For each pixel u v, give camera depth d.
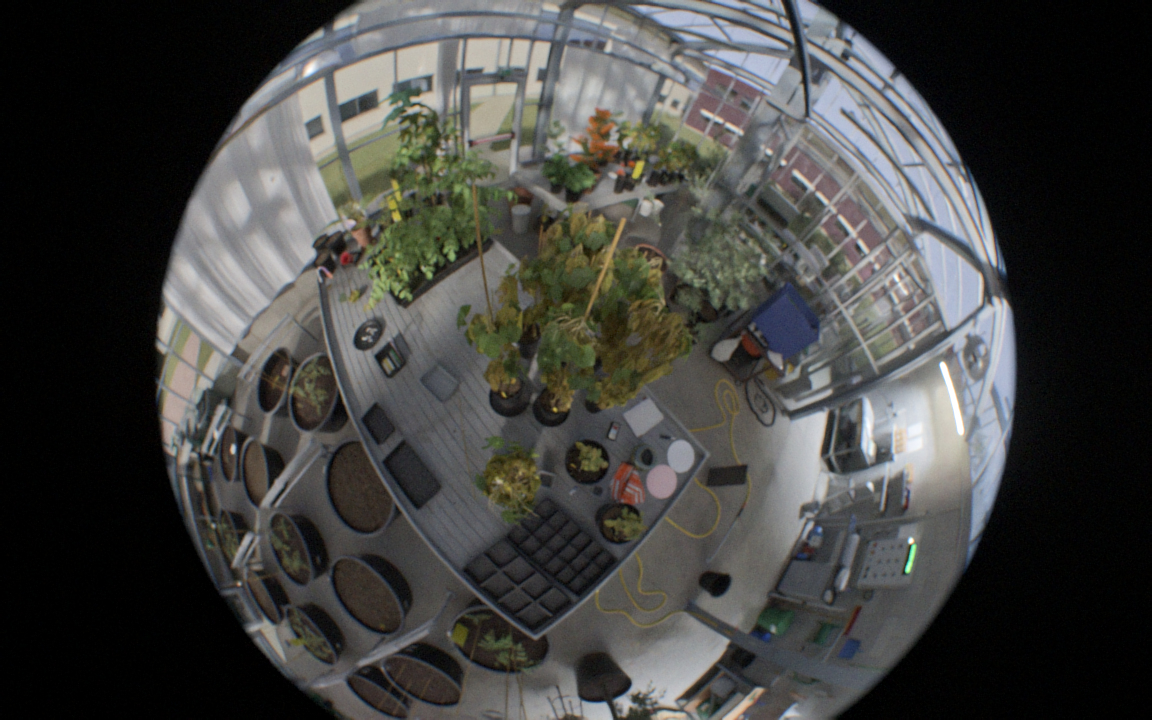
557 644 1.274
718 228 2.087
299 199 0.914
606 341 1.324
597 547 1.168
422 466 1.133
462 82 1.343
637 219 3.808
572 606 0.963
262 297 1.057
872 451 1.900
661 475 1.419
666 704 0.845
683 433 1.558
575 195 2.232
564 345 0.535
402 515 1.500
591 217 3.533
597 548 1.166
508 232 3.012
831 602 0.936
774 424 2.732
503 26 0.737
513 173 2.428
